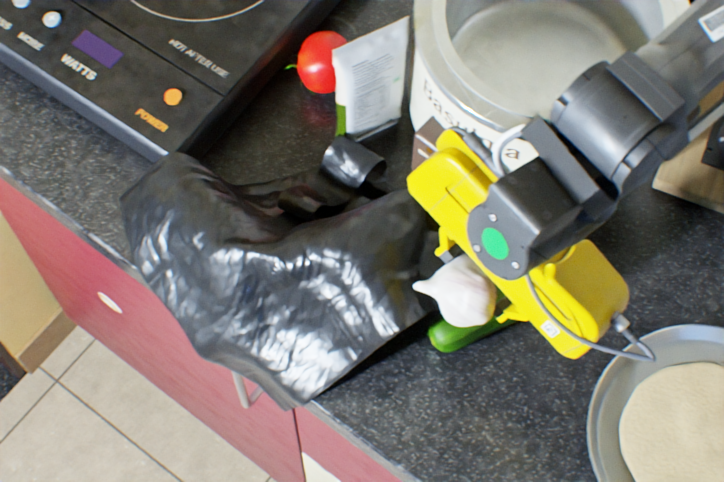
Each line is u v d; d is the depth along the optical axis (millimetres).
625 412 1015
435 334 1036
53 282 1723
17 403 1928
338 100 1066
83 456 1889
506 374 1057
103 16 1155
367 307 978
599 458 998
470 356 1064
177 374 1629
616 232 1122
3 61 1175
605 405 1021
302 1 1165
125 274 1329
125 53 1136
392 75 1050
